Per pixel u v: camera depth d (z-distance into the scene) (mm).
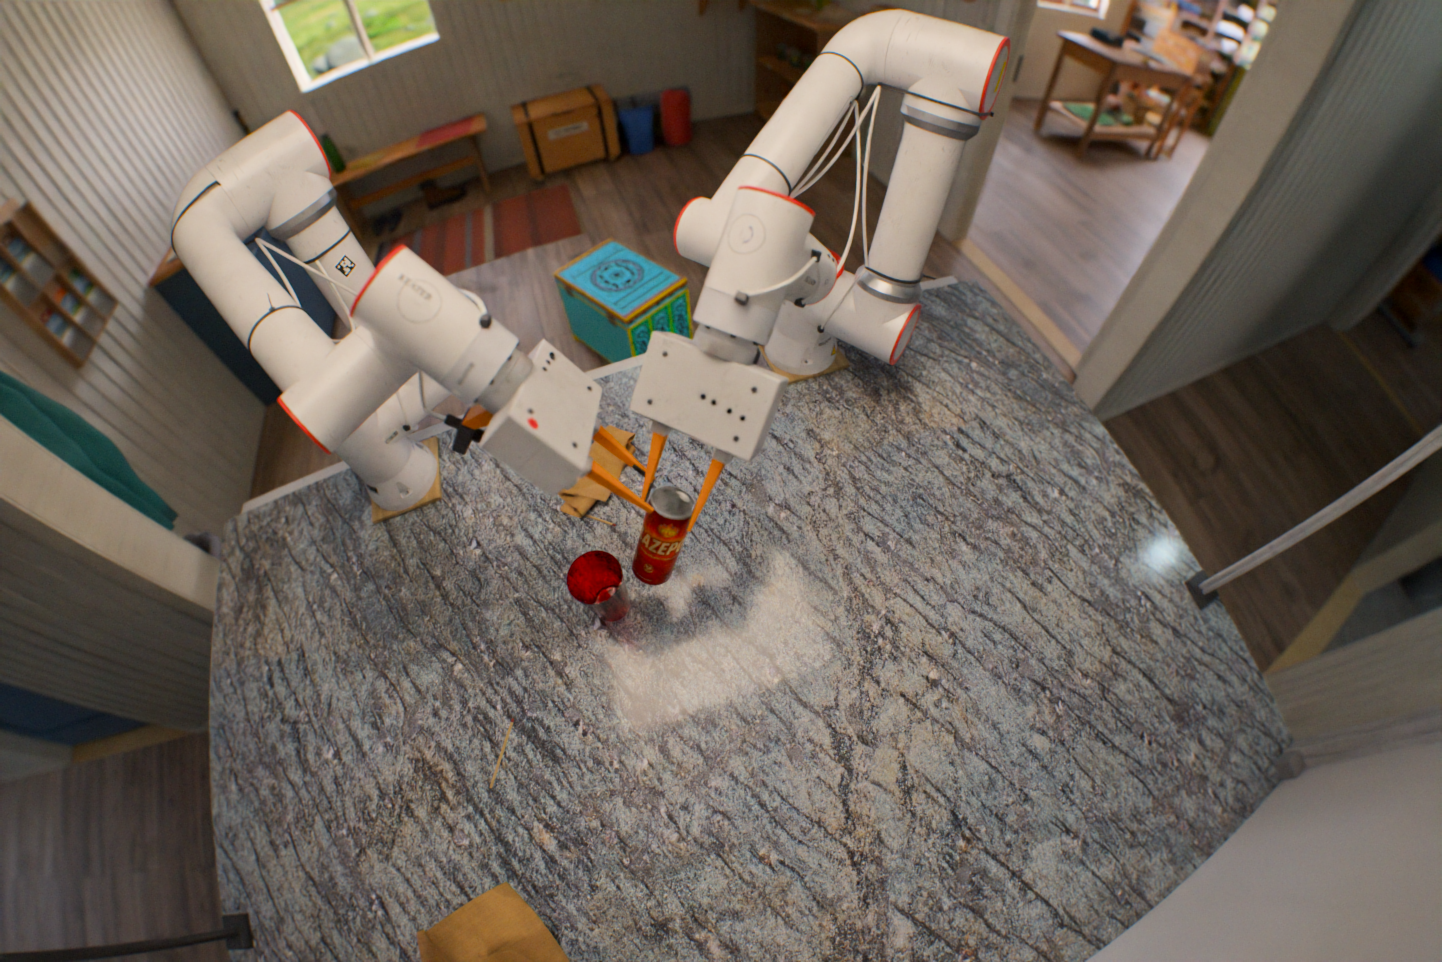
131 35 1197
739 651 757
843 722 695
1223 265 1154
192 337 1734
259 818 632
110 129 1182
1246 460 1743
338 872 599
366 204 2890
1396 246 1552
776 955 544
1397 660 672
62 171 973
